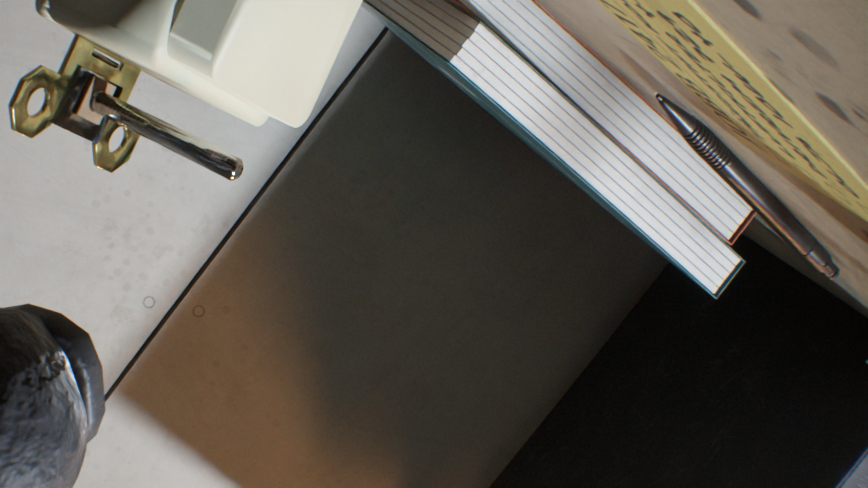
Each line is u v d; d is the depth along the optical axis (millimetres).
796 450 679
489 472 948
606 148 620
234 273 881
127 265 867
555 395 942
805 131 372
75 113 230
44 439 86
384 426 926
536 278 917
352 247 890
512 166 895
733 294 808
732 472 711
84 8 213
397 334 910
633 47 497
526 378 935
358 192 881
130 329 878
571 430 869
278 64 222
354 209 883
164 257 870
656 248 670
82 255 860
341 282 894
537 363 934
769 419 712
